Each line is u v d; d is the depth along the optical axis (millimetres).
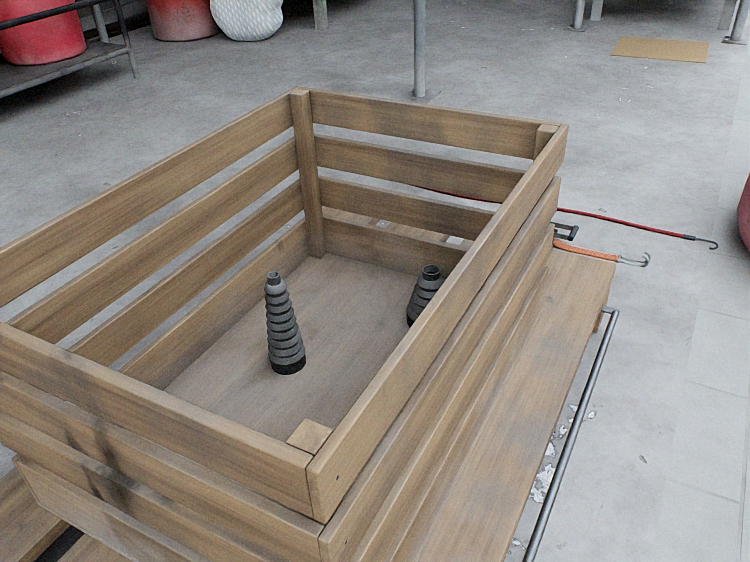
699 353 1060
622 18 2872
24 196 1636
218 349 949
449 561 669
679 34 2616
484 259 611
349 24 3002
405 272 1090
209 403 858
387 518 536
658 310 1142
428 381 553
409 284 1065
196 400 864
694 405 966
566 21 2872
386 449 494
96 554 694
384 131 954
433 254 1038
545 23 2858
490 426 819
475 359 685
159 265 816
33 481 701
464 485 747
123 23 2324
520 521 806
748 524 799
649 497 826
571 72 2272
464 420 714
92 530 694
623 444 899
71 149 1883
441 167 940
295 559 471
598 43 2559
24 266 645
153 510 563
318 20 2907
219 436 421
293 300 1042
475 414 747
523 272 815
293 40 2805
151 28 3110
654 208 1445
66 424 551
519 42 2621
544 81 2203
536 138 818
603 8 3045
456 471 731
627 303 1163
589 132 1819
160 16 2807
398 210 1024
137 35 3005
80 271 1332
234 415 838
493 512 715
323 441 407
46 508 737
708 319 1131
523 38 2669
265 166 966
